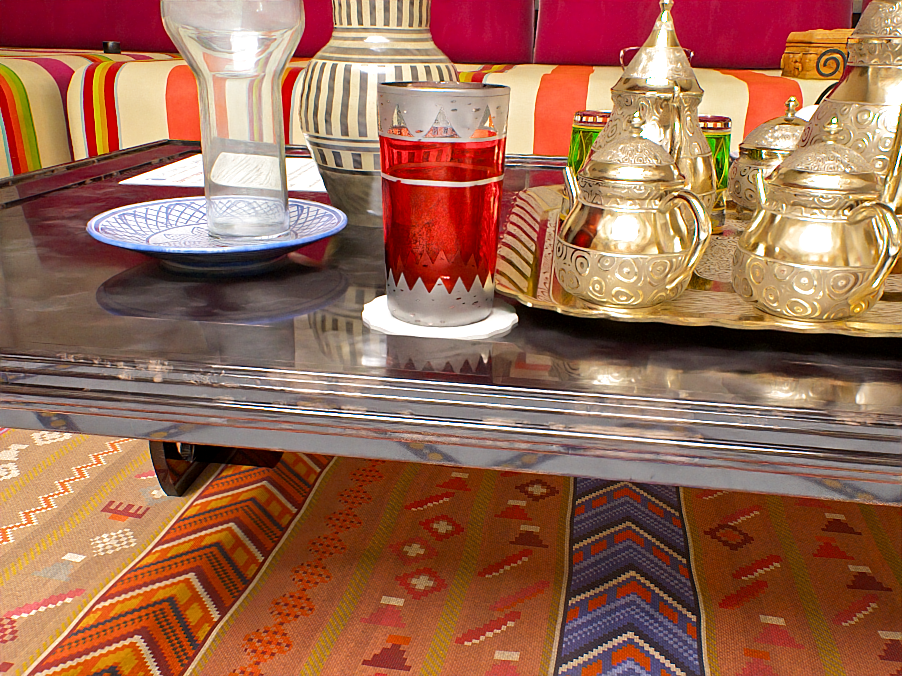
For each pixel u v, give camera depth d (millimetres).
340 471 1212
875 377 381
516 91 1451
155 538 1044
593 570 1000
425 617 913
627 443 346
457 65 1933
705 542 1062
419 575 984
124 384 375
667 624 912
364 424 360
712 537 1073
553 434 350
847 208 419
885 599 964
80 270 529
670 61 524
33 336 407
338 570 989
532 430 351
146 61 1687
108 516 1090
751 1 1864
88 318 434
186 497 1137
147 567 987
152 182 829
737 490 378
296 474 1201
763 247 437
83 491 1147
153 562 996
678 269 435
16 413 419
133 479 1179
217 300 477
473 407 355
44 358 378
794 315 436
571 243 453
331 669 837
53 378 379
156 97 1557
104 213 573
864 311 435
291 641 874
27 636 876
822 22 1877
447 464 395
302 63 1915
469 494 1159
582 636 891
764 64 1902
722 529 1091
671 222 442
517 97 1447
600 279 443
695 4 1888
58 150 1638
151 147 1051
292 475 1198
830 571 1012
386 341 411
